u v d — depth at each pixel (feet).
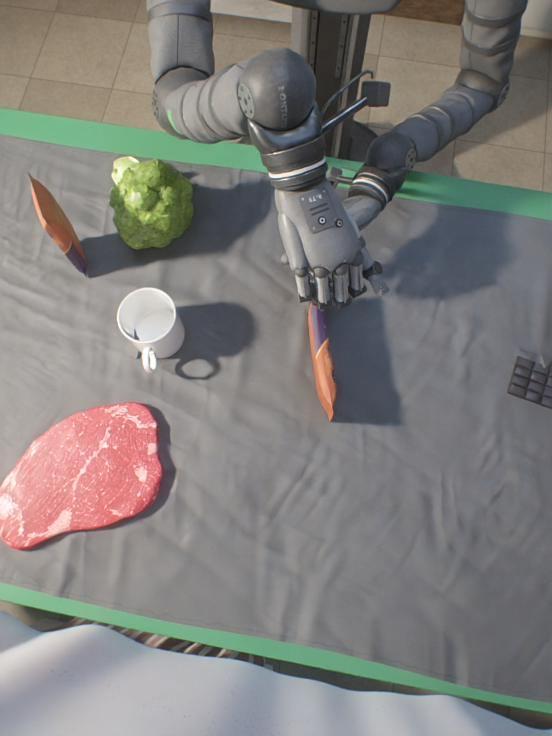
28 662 1.937
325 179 1.873
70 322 2.970
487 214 3.116
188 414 2.832
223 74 1.918
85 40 6.710
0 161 3.239
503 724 2.312
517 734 2.226
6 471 2.765
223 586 2.614
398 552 2.646
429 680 2.501
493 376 2.869
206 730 1.692
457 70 6.539
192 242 3.084
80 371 2.898
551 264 3.030
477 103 3.071
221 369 2.893
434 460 2.759
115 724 1.624
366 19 3.626
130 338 2.622
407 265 3.038
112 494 2.672
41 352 2.927
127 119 6.401
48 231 2.543
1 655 2.119
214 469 2.758
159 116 2.530
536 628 2.551
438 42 6.650
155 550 2.659
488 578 2.611
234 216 3.127
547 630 2.548
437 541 2.658
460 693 2.486
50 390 2.872
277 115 1.683
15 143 3.270
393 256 3.053
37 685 1.776
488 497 2.709
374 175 2.635
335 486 2.731
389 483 2.732
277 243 3.080
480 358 2.895
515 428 2.797
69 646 2.195
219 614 2.582
